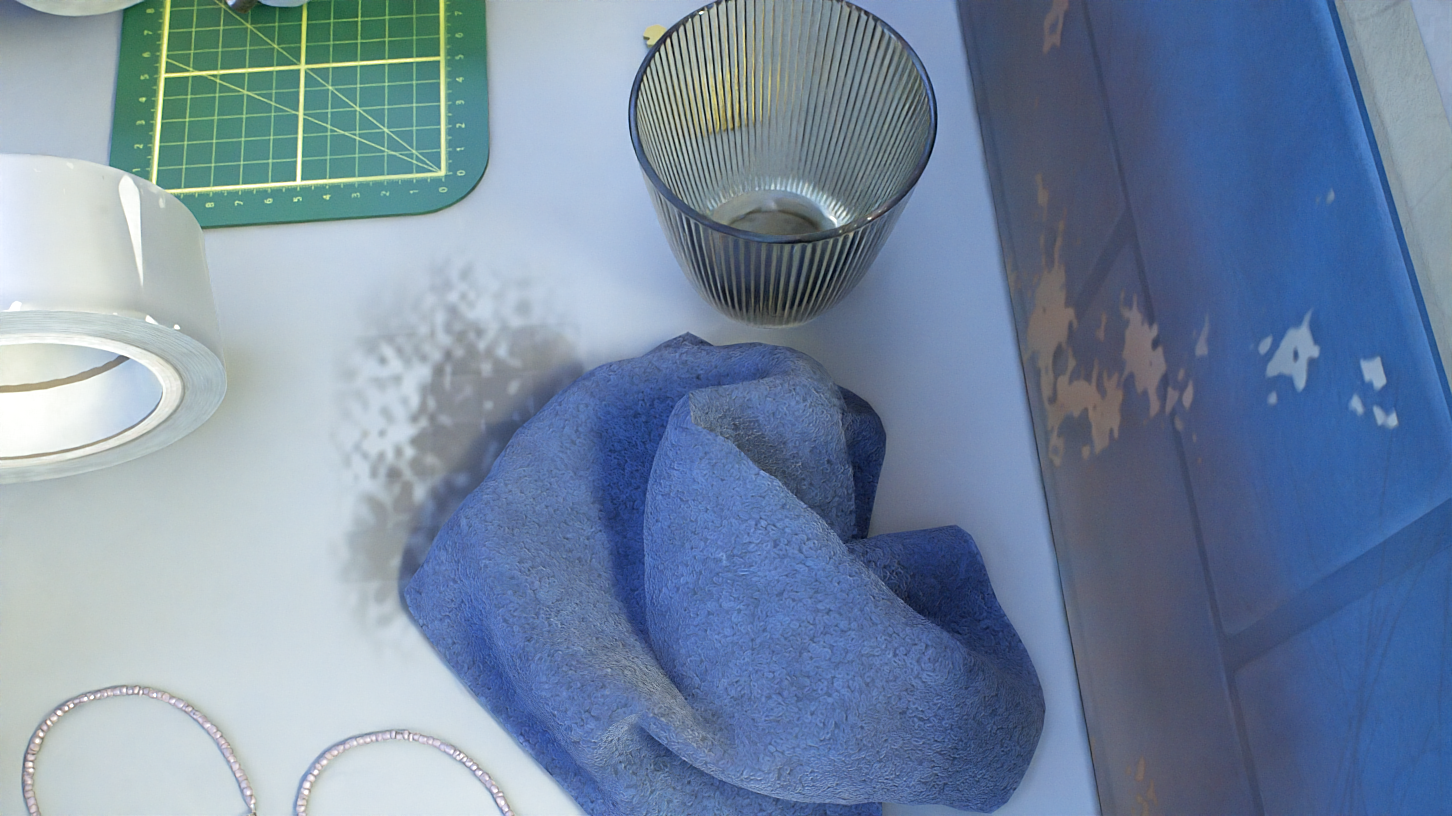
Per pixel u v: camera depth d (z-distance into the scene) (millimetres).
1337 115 442
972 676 404
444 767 431
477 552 431
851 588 407
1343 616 465
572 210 504
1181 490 608
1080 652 785
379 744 434
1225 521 558
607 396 455
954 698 402
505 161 512
